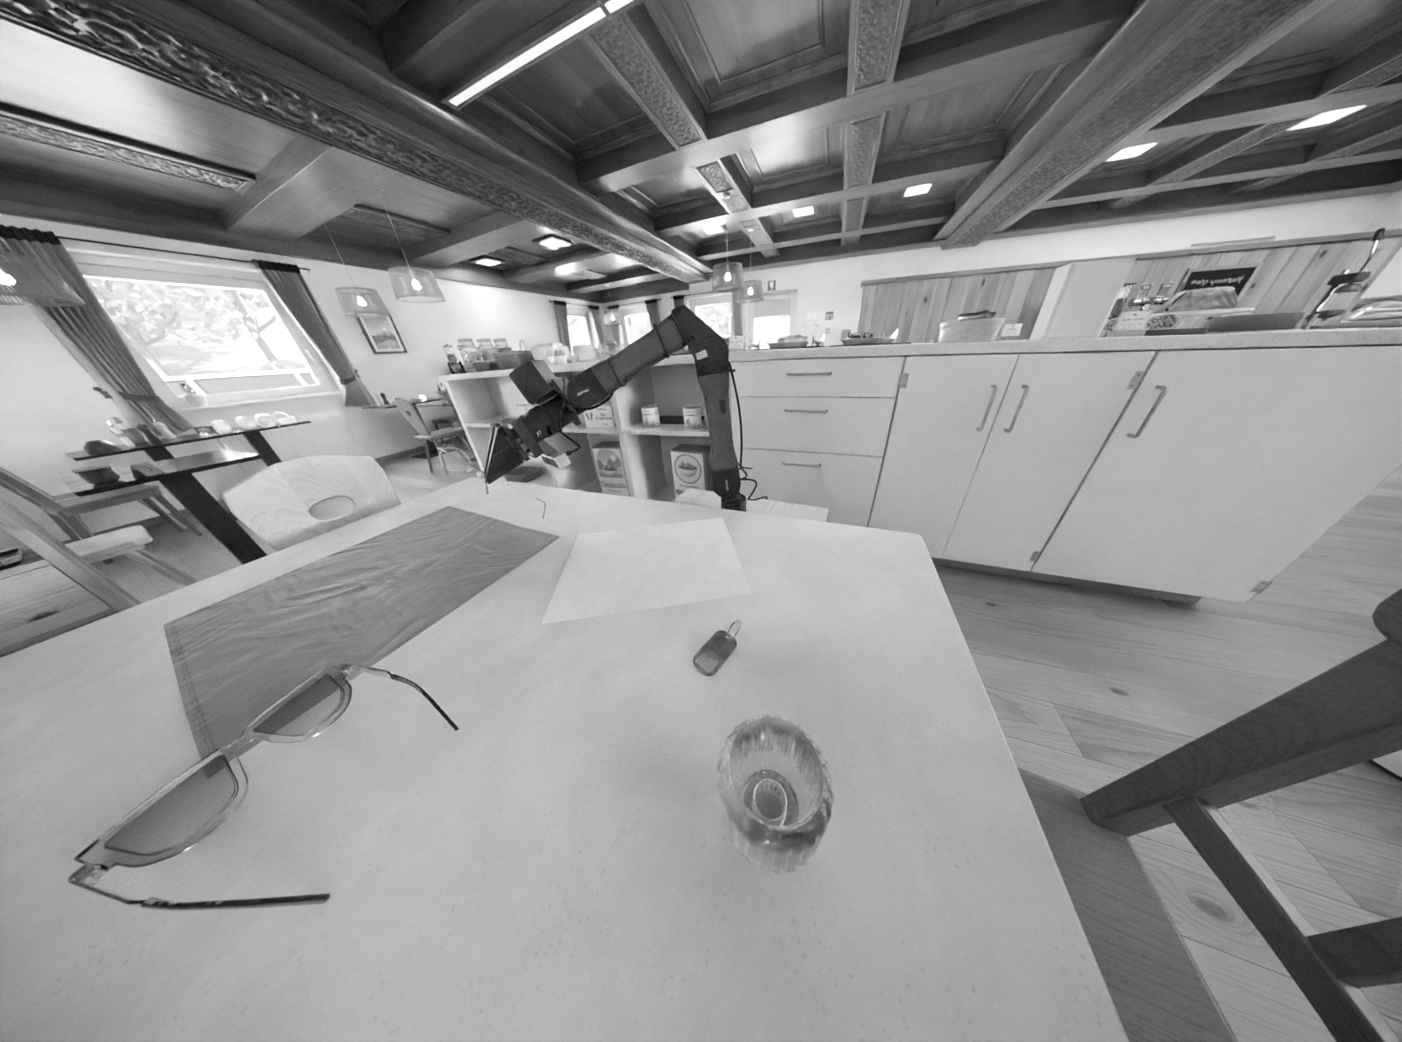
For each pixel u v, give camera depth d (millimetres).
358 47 1490
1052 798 402
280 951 158
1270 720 268
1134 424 967
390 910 172
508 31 1467
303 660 336
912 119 2530
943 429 1182
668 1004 142
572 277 6062
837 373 1228
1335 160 2875
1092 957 145
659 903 172
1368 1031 191
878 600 377
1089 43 1673
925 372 1118
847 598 383
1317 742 241
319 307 3291
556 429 576
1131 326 896
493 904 173
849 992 142
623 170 2720
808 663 307
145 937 163
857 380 1213
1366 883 554
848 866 181
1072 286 922
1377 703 221
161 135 1804
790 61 1955
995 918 158
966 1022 133
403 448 4302
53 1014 141
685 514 609
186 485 1430
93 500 1928
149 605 440
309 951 158
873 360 1161
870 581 408
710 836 197
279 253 3024
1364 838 605
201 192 2371
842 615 360
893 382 1171
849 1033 133
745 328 6694
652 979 149
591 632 358
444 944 160
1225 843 275
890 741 240
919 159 2986
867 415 1261
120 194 2259
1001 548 1308
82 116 1616
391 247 3826
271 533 757
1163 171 3165
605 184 2922
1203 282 2246
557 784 227
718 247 5251
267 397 3186
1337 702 238
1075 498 1123
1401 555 1353
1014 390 1045
